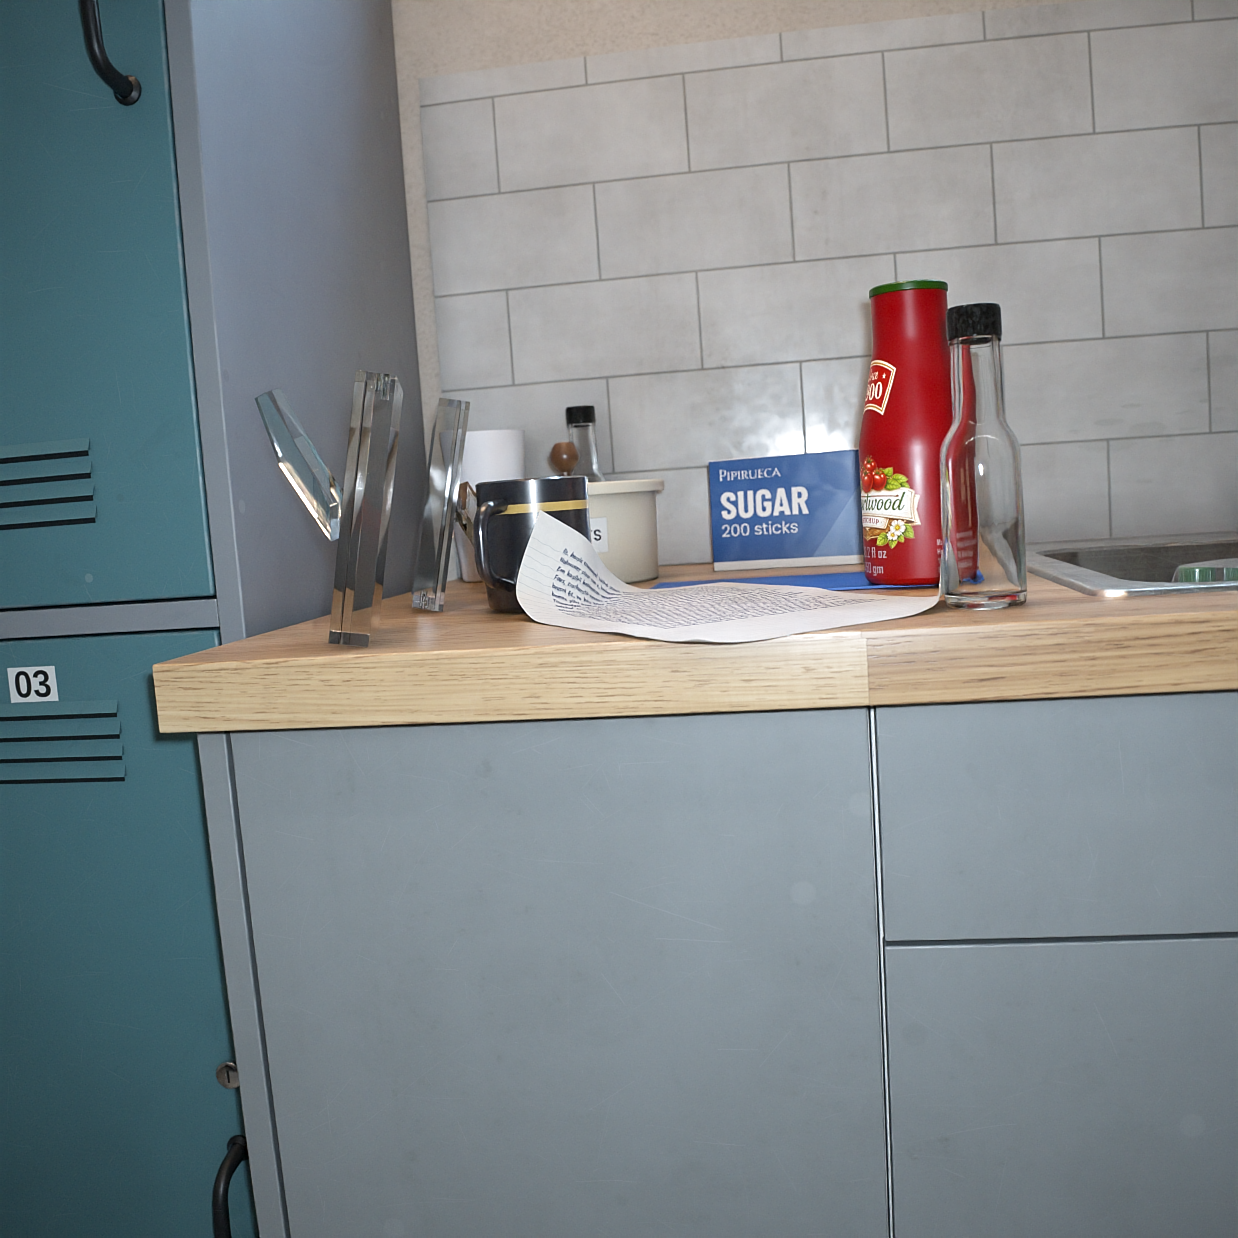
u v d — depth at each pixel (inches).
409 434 47.29
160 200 31.49
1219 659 22.88
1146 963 25.29
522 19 47.34
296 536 36.16
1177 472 45.28
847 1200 26.89
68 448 32.57
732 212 46.68
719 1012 26.84
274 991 28.45
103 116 31.47
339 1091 28.50
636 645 24.57
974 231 45.41
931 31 44.80
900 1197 26.70
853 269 46.24
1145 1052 25.50
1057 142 44.58
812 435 47.19
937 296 31.24
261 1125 28.93
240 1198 34.56
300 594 36.23
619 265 47.57
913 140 45.36
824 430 47.10
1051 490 46.06
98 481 32.65
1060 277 45.13
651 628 26.42
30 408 32.72
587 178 47.37
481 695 25.19
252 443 33.50
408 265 48.17
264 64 35.27
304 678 25.74
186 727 26.30
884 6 45.24
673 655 24.48
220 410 31.89
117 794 33.64
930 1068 26.26
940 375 31.18
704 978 26.80
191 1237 34.98
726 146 46.43
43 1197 35.64
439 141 48.08
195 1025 34.11
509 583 32.01
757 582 36.20
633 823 26.64
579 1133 27.68
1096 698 24.84
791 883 26.25
